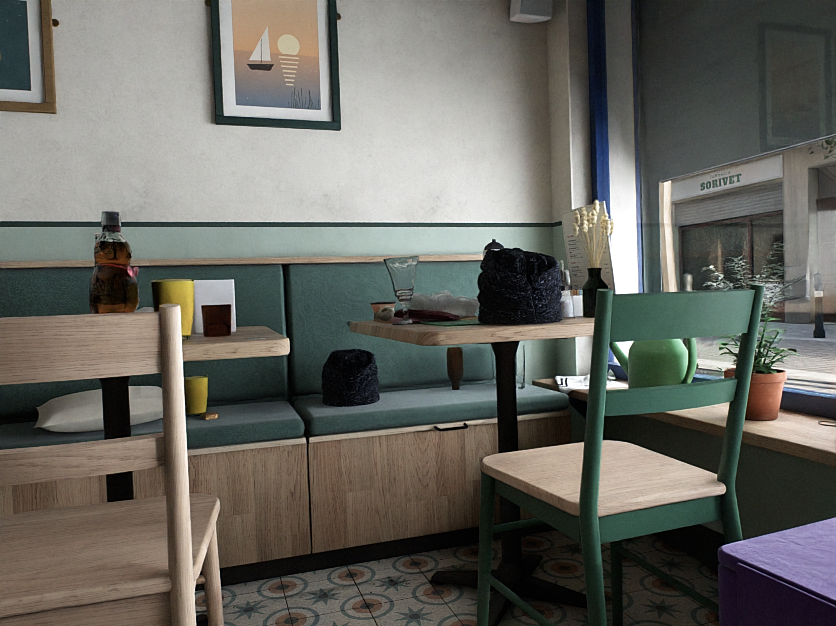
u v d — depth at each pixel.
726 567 0.877
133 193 2.118
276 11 2.249
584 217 1.569
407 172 2.418
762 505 1.666
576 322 1.384
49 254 2.042
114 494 1.368
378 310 1.774
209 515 1.072
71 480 1.660
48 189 2.039
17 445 1.619
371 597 1.725
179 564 0.831
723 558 0.873
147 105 2.128
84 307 2.011
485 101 2.516
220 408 2.059
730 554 0.868
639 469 1.254
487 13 2.513
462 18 2.480
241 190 2.227
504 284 1.371
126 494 1.379
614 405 1.026
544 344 2.614
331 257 2.260
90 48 2.071
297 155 2.287
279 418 1.849
